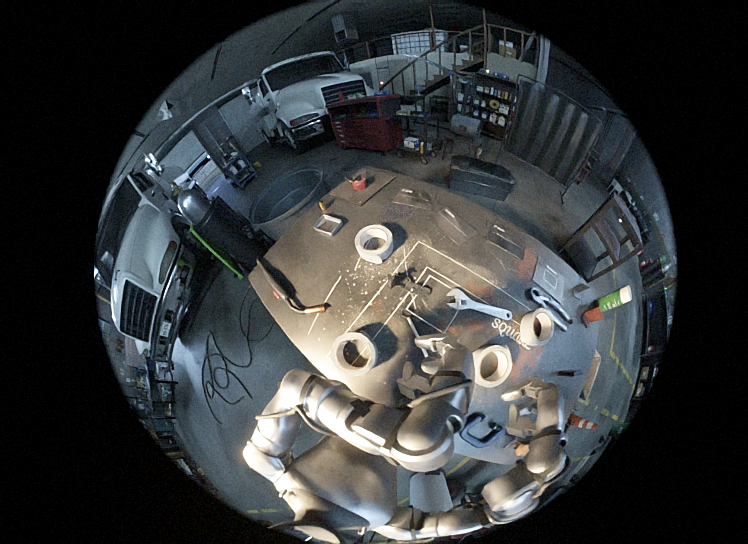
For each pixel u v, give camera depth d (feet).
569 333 0.970
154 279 1.872
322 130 7.096
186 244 3.812
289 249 1.809
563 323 1.040
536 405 0.415
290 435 0.415
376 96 4.478
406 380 0.591
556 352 0.938
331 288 1.530
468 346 1.172
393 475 0.455
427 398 0.386
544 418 0.244
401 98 8.983
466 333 1.221
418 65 6.689
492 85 4.660
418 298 1.401
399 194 1.961
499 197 5.291
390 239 1.506
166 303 2.409
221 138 11.335
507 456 0.527
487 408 0.891
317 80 4.344
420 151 6.324
